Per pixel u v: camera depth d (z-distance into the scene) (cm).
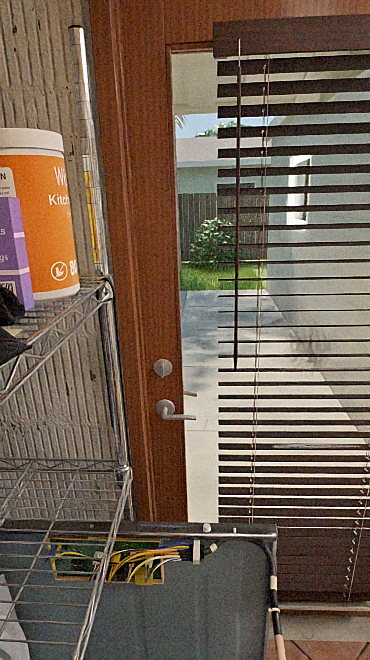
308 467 118.8
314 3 80.3
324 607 134.8
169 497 128.6
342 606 134.6
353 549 128.9
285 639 138.0
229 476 122.7
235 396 110.0
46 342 40.2
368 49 76.9
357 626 140.5
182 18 82.7
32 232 46.2
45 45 82.9
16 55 83.8
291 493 119.1
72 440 118.6
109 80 81.1
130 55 85.6
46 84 85.5
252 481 118.9
